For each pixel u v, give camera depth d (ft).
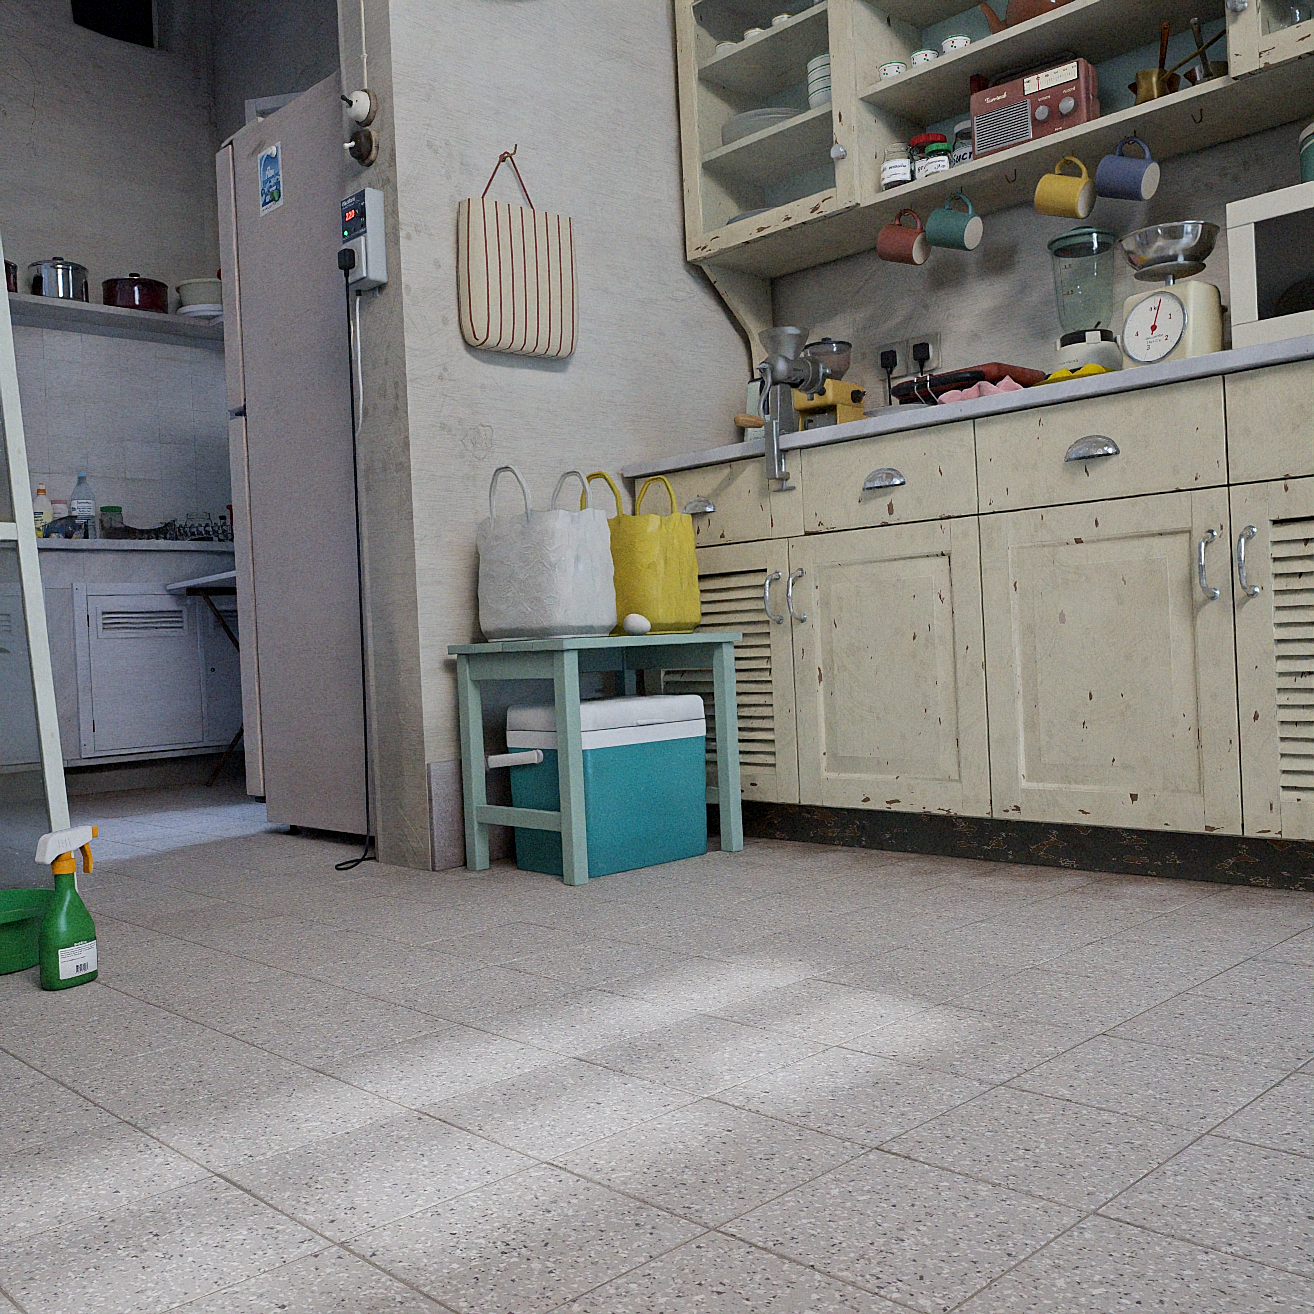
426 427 9.045
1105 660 7.493
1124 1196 3.385
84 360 17.348
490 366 9.442
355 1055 4.902
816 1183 3.563
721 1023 5.093
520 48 9.705
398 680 9.168
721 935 6.608
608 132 10.304
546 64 9.877
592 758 8.395
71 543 15.168
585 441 10.057
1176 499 7.152
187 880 9.045
